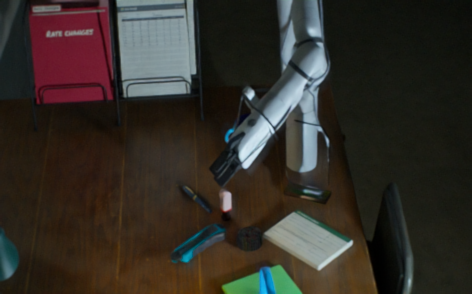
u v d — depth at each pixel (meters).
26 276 3.135
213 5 6.239
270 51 5.812
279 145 3.604
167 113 3.777
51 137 3.686
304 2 2.939
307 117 3.407
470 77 5.543
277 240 3.201
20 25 4.723
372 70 5.627
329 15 6.101
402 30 5.942
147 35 3.650
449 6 6.137
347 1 6.223
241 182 3.452
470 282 4.343
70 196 3.425
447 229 4.606
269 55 5.780
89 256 3.195
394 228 3.188
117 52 3.800
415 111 5.316
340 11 6.133
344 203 3.350
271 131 2.867
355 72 5.617
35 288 3.093
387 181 4.882
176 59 3.680
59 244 3.242
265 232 3.232
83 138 3.674
